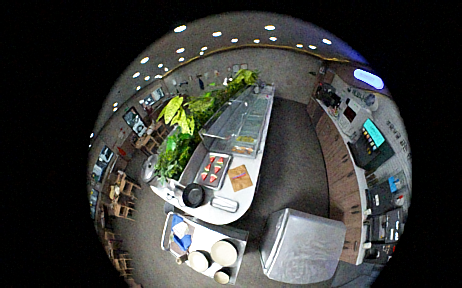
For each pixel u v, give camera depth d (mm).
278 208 1593
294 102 3632
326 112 1672
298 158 2053
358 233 556
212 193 828
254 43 1327
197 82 3376
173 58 863
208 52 1718
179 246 623
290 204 1611
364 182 779
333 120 1476
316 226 593
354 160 941
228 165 936
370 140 582
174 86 3321
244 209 761
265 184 1803
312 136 2425
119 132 1454
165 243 1223
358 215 675
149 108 2716
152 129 2014
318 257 465
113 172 1439
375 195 533
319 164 1972
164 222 1440
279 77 2805
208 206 775
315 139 2368
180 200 796
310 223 611
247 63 2427
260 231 1432
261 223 1493
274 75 2777
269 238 873
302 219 635
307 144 2262
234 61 2357
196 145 890
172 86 3280
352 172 968
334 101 1594
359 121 835
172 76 2589
